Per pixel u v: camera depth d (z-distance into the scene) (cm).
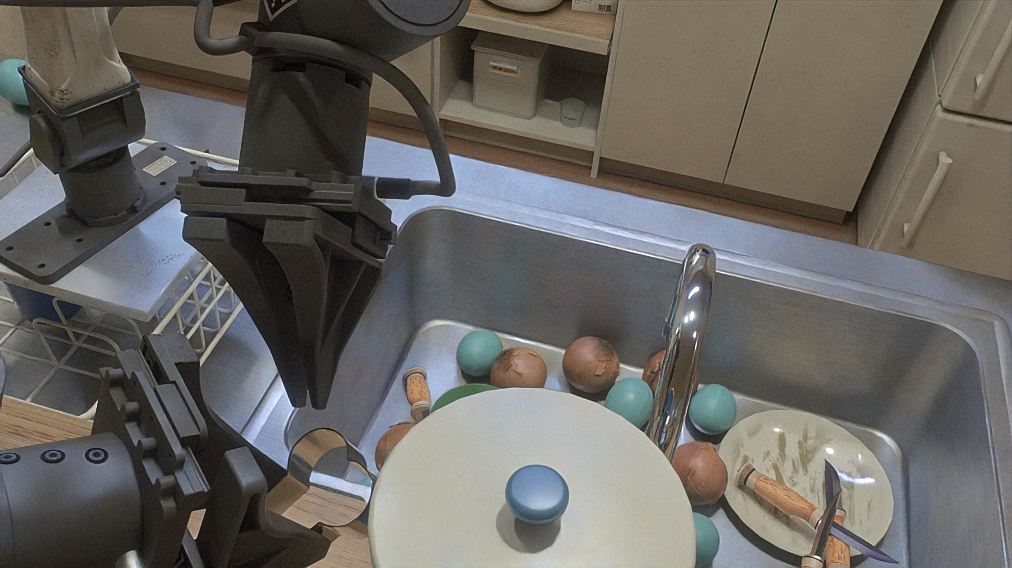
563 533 36.5
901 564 102.5
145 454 34.3
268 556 40.4
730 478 107.4
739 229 113.8
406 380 115.0
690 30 219.7
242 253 38.9
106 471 34.2
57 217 81.7
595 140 254.7
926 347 106.3
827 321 108.0
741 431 112.3
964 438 97.9
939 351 105.6
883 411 114.2
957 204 205.3
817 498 107.5
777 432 113.3
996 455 90.4
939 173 194.9
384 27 35.6
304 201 37.7
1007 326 103.7
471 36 274.5
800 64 217.6
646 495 38.2
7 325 91.8
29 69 70.0
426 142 267.3
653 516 37.5
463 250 116.9
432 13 36.4
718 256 109.4
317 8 37.3
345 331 45.9
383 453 101.6
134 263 79.5
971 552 88.9
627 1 219.2
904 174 208.4
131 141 77.0
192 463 34.2
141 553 34.7
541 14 236.4
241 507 33.7
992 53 180.8
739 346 114.2
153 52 271.9
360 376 105.5
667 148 244.0
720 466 102.6
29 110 122.5
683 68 226.9
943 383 106.2
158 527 33.5
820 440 112.8
